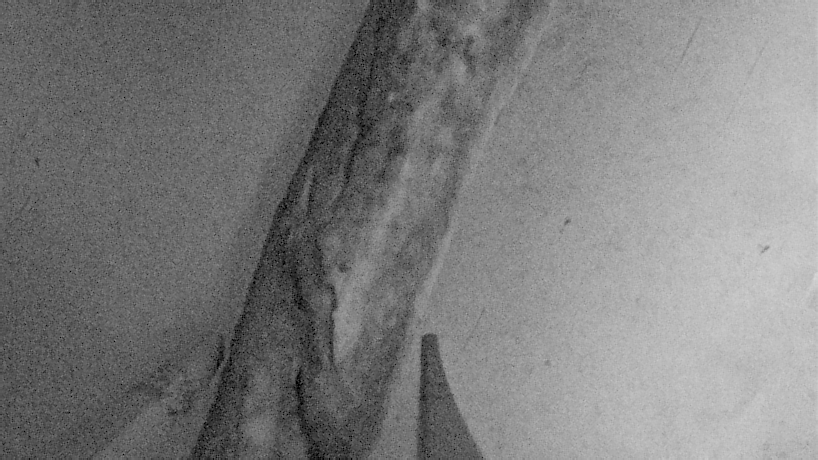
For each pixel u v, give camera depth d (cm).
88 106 18.9
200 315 18.2
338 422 13.7
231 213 18.4
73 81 19.0
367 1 19.0
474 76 14.8
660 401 17.4
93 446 10.2
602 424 17.4
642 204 18.0
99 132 18.9
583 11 18.7
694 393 17.4
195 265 18.3
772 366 17.4
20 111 19.0
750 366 17.4
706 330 17.6
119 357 18.1
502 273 18.0
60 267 18.5
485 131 15.9
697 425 17.3
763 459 17.2
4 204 18.7
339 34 18.9
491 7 14.6
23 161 18.8
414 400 17.7
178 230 18.5
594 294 17.8
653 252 17.9
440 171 14.5
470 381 17.7
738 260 17.8
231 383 14.1
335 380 13.6
